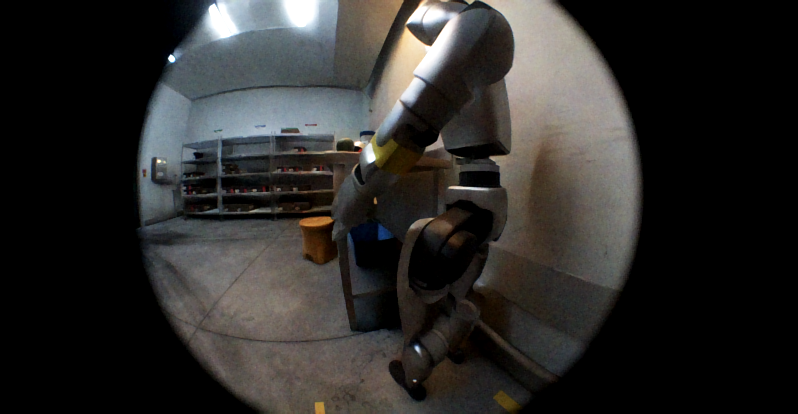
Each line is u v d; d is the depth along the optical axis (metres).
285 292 0.735
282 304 0.627
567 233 0.226
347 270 0.520
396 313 0.673
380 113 1.875
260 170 2.684
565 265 0.215
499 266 0.432
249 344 0.302
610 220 0.110
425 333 0.245
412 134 0.139
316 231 1.146
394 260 0.844
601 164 0.135
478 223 0.213
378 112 1.970
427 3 0.114
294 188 2.511
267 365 0.247
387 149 0.145
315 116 3.039
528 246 0.341
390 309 0.705
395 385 0.277
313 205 3.216
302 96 2.855
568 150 0.220
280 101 2.670
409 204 1.171
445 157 0.655
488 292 0.462
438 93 0.103
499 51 0.072
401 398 0.221
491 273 0.460
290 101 2.764
